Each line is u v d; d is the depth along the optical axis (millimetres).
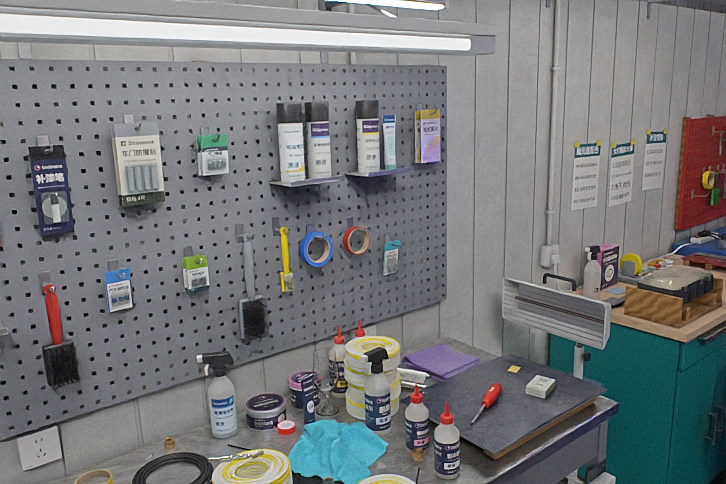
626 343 2455
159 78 1459
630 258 2855
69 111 1349
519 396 1712
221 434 1631
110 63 1386
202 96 1533
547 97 2492
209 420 1745
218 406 1612
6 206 1301
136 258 1493
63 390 1434
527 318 2249
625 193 2998
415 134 1968
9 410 1368
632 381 2461
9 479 1435
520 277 2570
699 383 2423
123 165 1388
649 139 3062
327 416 1735
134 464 1531
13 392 1367
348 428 1612
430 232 2121
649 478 2472
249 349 1736
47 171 1318
